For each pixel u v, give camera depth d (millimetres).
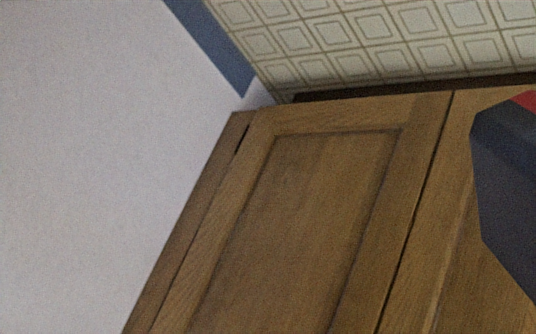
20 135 969
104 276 1080
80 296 1045
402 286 856
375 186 990
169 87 1188
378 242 916
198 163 1240
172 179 1192
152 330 1034
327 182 1044
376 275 886
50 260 1005
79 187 1046
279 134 1163
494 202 82
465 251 849
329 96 1300
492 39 1059
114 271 1095
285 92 1371
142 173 1141
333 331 868
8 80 955
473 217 873
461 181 905
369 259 907
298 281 958
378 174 1001
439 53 1128
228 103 1302
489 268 818
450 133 964
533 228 75
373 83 1251
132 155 1126
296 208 1045
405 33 1120
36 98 990
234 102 1314
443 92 1019
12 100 960
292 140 1143
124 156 1113
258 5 1196
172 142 1193
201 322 1005
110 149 1092
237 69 1317
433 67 1159
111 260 1091
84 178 1053
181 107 1210
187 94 1221
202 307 1022
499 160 76
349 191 1010
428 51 1133
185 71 1217
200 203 1190
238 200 1110
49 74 1006
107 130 1087
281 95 1384
